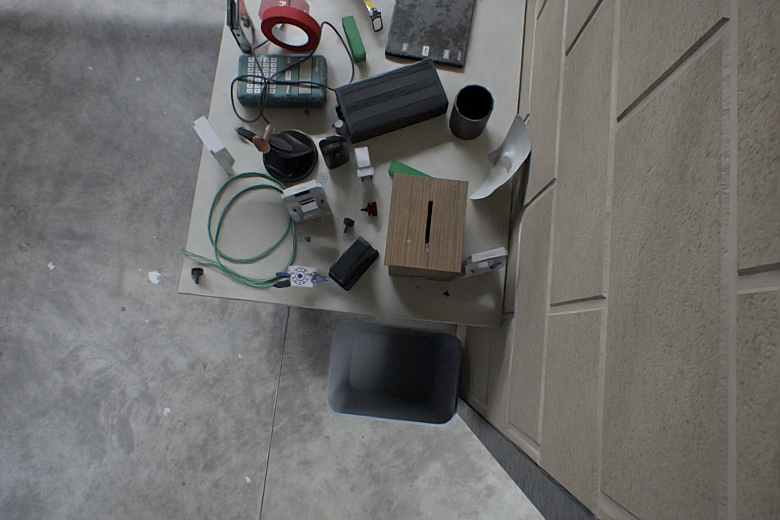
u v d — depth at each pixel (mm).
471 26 1132
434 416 1439
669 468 395
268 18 1013
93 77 1904
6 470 1688
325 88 1070
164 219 1820
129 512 1668
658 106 476
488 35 1128
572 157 711
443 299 1038
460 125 1031
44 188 1838
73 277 1788
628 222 513
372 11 1092
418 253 890
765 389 304
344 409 1402
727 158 369
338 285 1042
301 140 1076
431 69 1061
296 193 940
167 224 1817
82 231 1813
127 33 1932
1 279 1786
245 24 1056
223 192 1072
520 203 999
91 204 1829
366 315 1768
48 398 1724
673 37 462
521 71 1128
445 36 1114
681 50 445
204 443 1701
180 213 1824
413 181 910
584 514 529
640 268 477
